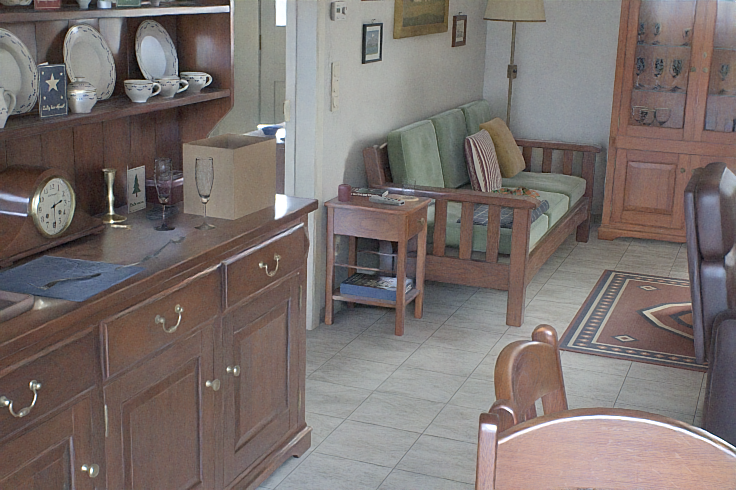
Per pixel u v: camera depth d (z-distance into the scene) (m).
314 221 4.802
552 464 1.675
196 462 2.979
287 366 3.497
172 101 3.126
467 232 5.057
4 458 2.184
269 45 7.855
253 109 7.987
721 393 3.443
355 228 4.840
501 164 6.332
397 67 5.608
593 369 4.538
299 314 3.526
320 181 4.803
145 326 2.604
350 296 4.959
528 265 5.105
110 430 2.541
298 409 3.607
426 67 6.068
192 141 3.544
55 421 2.332
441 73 6.351
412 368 4.486
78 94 2.767
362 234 4.834
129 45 3.230
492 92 7.283
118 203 3.275
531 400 1.999
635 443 1.667
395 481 3.487
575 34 6.987
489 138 5.987
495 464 1.659
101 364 2.466
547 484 1.676
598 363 4.611
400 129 5.256
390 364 4.524
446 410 4.065
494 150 6.002
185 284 2.770
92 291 2.434
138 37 3.237
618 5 6.845
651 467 1.664
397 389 4.255
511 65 6.901
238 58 7.940
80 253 2.752
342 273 5.218
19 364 2.177
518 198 4.911
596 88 7.017
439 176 5.604
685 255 6.467
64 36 2.933
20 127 2.525
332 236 4.887
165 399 2.769
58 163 2.975
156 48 3.343
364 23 5.094
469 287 5.671
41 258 2.692
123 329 2.513
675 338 4.939
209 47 3.440
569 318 5.206
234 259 3.015
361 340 4.807
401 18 5.489
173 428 2.827
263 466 3.382
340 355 4.612
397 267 4.801
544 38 7.068
